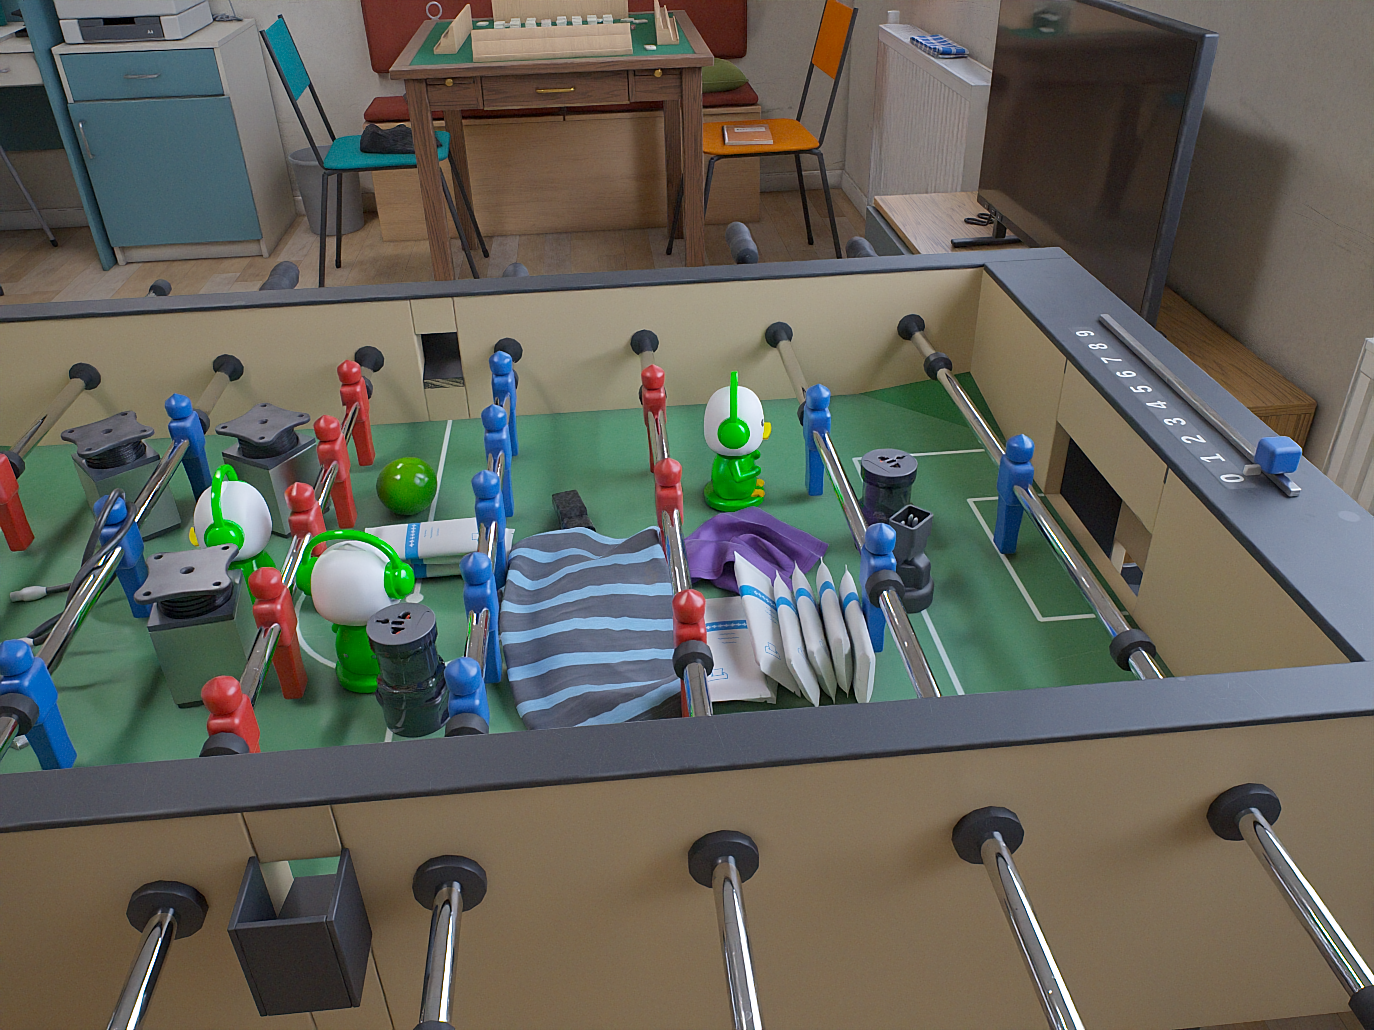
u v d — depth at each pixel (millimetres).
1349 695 604
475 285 1175
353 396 1089
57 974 612
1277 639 709
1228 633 766
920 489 1088
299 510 884
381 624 781
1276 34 1631
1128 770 605
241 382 1193
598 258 3831
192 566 816
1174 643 842
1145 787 614
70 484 1136
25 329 1140
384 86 4133
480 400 1231
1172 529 833
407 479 1036
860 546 857
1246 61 1709
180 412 1028
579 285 1169
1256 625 731
